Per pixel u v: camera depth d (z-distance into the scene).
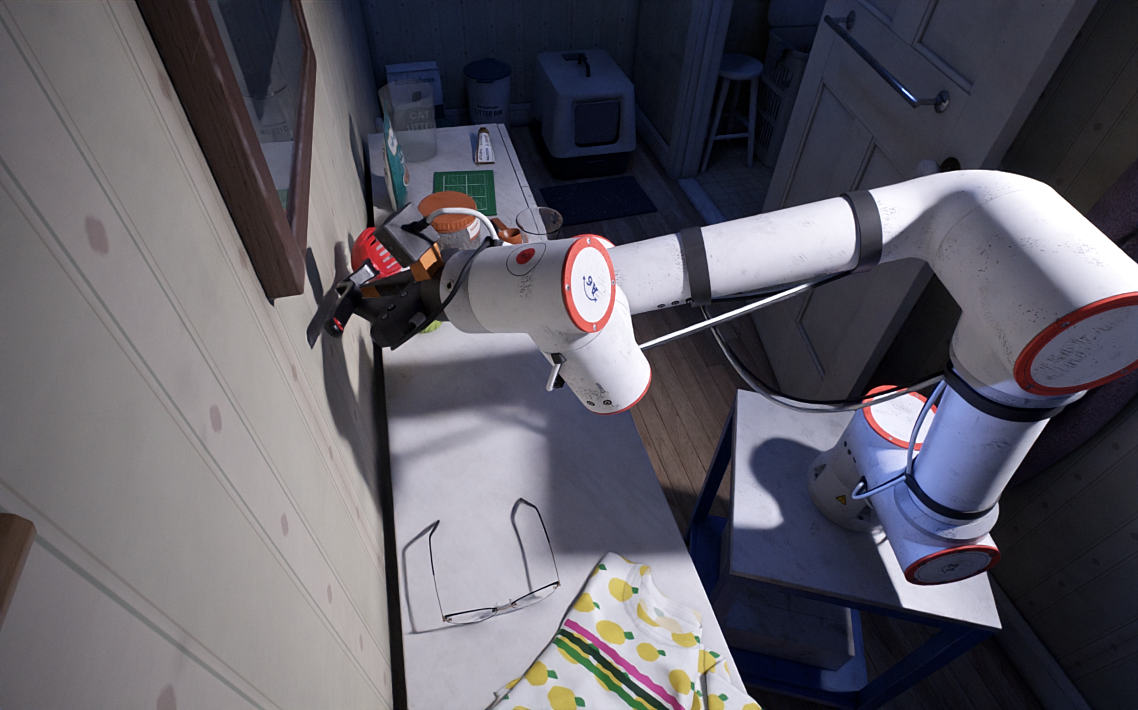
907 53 1.283
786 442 1.093
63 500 0.176
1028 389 0.508
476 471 0.816
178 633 0.228
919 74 1.246
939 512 0.719
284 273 0.411
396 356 0.955
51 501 0.171
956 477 0.665
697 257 0.606
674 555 0.744
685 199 2.772
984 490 0.664
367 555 0.635
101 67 0.243
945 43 1.176
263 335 0.400
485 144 1.442
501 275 0.500
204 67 0.312
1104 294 0.441
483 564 0.727
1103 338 0.466
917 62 1.251
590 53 2.866
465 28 2.805
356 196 1.132
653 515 0.781
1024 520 1.345
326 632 0.430
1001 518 1.403
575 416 0.887
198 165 0.333
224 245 0.353
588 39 2.989
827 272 0.620
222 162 0.348
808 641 1.206
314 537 0.441
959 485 0.671
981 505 0.690
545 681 0.630
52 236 0.192
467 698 0.628
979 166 1.089
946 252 0.560
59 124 0.207
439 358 0.956
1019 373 0.491
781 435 1.104
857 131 1.482
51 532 0.169
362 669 0.523
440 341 0.982
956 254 0.547
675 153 2.795
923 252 0.603
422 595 0.699
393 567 0.805
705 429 1.870
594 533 0.760
